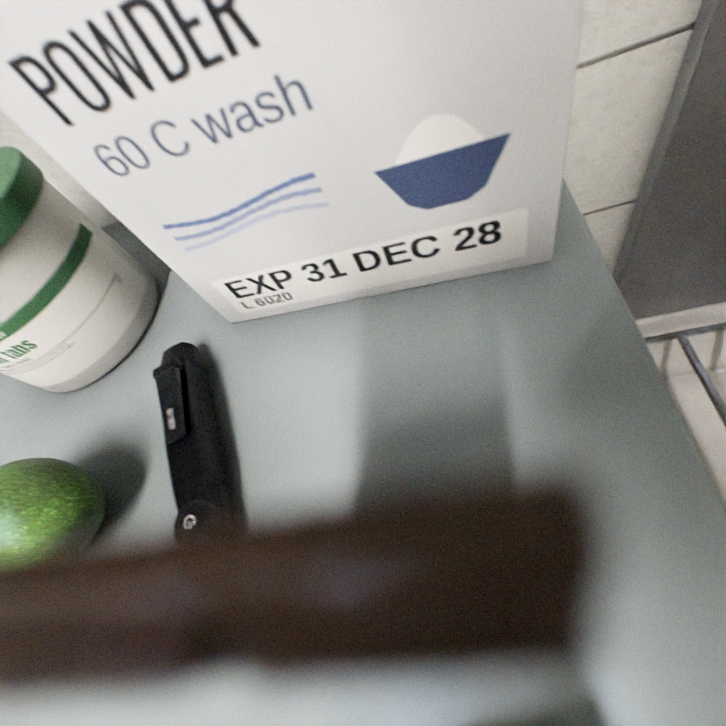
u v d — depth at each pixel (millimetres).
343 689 147
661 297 506
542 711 127
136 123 148
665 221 398
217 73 133
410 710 138
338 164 161
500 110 141
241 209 181
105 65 131
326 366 221
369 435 193
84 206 372
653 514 142
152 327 289
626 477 150
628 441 156
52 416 277
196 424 204
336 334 230
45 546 174
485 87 135
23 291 218
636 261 447
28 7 118
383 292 231
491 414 178
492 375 187
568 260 204
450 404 187
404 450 184
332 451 195
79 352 255
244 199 177
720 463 620
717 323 556
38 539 172
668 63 292
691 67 283
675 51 285
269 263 212
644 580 135
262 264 213
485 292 211
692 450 148
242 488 201
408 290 228
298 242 198
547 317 192
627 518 144
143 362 273
